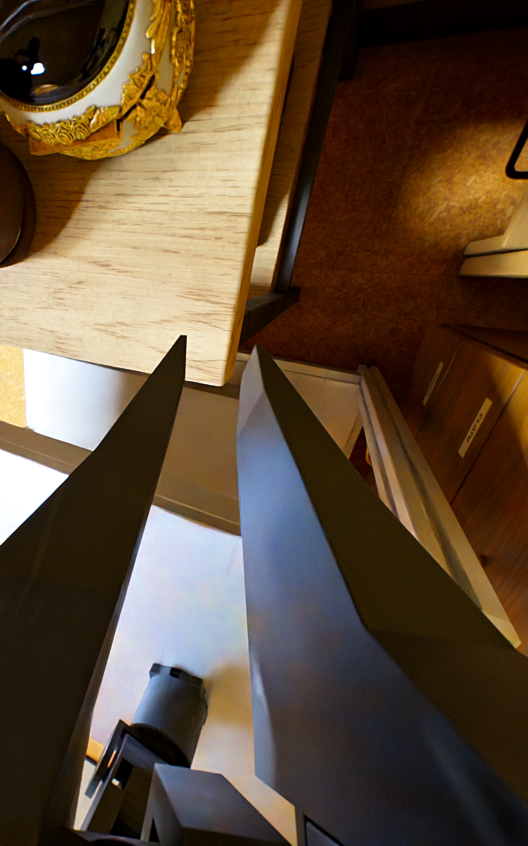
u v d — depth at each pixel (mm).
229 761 381
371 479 797
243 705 338
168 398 63
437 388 562
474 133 658
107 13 140
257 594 69
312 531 50
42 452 354
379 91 689
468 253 692
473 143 663
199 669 345
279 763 59
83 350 281
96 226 239
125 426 58
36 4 142
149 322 249
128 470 52
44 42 148
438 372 575
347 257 805
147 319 249
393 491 372
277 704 60
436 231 728
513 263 520
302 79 513
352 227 782
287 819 376
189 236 217
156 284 237
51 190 243
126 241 235
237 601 292
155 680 356
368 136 718
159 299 240
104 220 236
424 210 724
